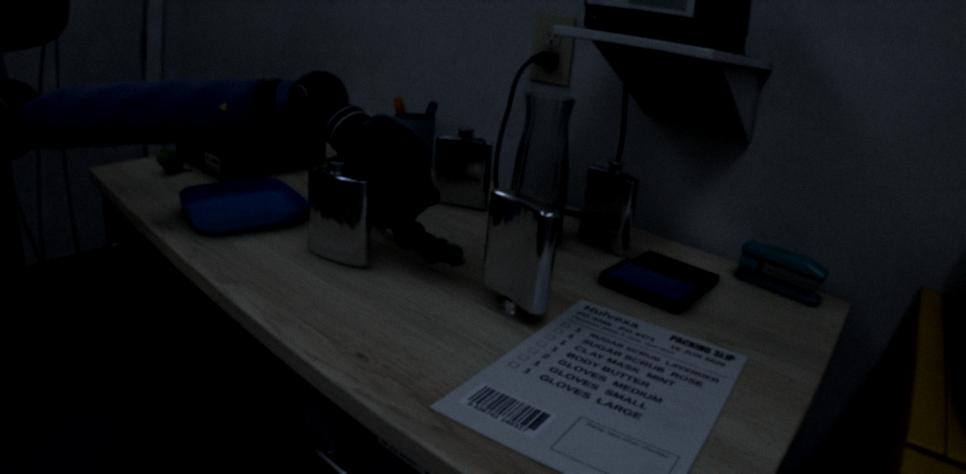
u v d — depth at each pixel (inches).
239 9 65.25
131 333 43.70
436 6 44.80
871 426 24.19
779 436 17.66
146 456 54.86
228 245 28.43
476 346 22.11
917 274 26.27
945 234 24.79
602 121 37.80
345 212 26.72
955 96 22.95
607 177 31.96
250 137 30.28
